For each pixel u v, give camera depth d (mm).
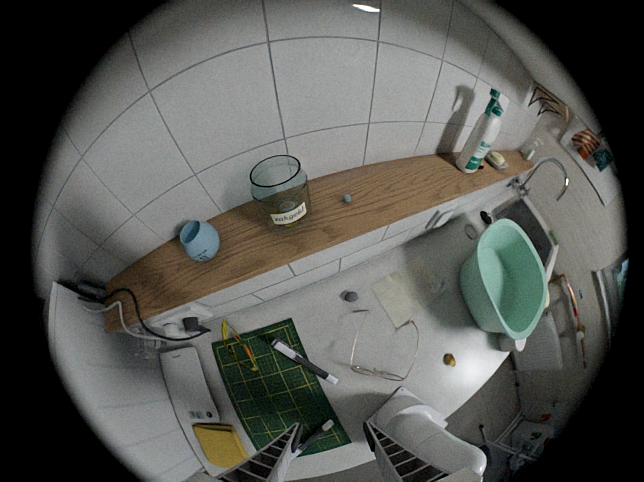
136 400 155
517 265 389
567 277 410
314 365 337
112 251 188
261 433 252
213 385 306
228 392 300
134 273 236
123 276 231
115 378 133
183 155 173
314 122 226
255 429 257
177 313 262
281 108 188
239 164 234
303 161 284
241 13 52
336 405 301
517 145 493
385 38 119
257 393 307
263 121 194
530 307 283
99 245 155
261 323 392
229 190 265
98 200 110
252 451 220
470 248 477
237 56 101
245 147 216
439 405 275
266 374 332
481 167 360
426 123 288
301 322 395
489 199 555
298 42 111
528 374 649
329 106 210
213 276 239
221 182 244
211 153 195
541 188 516
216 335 371
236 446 212
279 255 254
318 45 120
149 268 243
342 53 137
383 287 430
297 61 134
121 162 110
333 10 75
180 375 290
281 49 113
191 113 133
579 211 270
